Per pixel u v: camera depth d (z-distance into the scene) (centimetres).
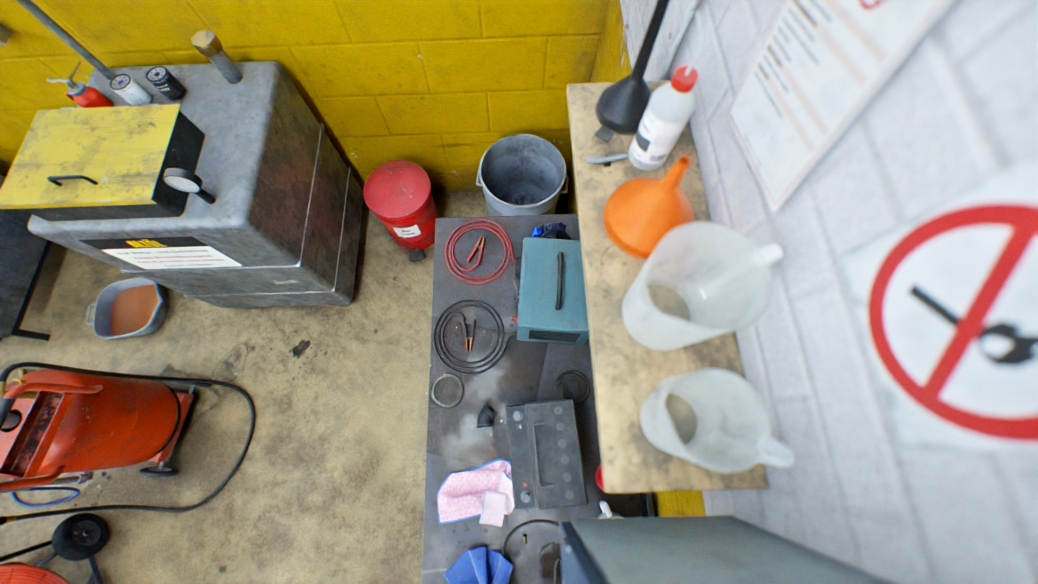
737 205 62.6
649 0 97.2
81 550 169.5
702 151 73.3
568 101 80.9
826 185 44.9
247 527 184.8
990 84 29.3
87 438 146.7
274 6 133.8
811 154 45.5
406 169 195.3
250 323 217.3
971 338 30.8
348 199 206.2
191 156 128.7
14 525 186.8
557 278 102.3
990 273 29.4
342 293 196.9
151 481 192.0
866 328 40.0
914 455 35.8
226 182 128.8
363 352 210.8
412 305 218.8
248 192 128.4
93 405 148.9
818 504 47.5
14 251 201.2
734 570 42.4
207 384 199.4
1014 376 28.2
